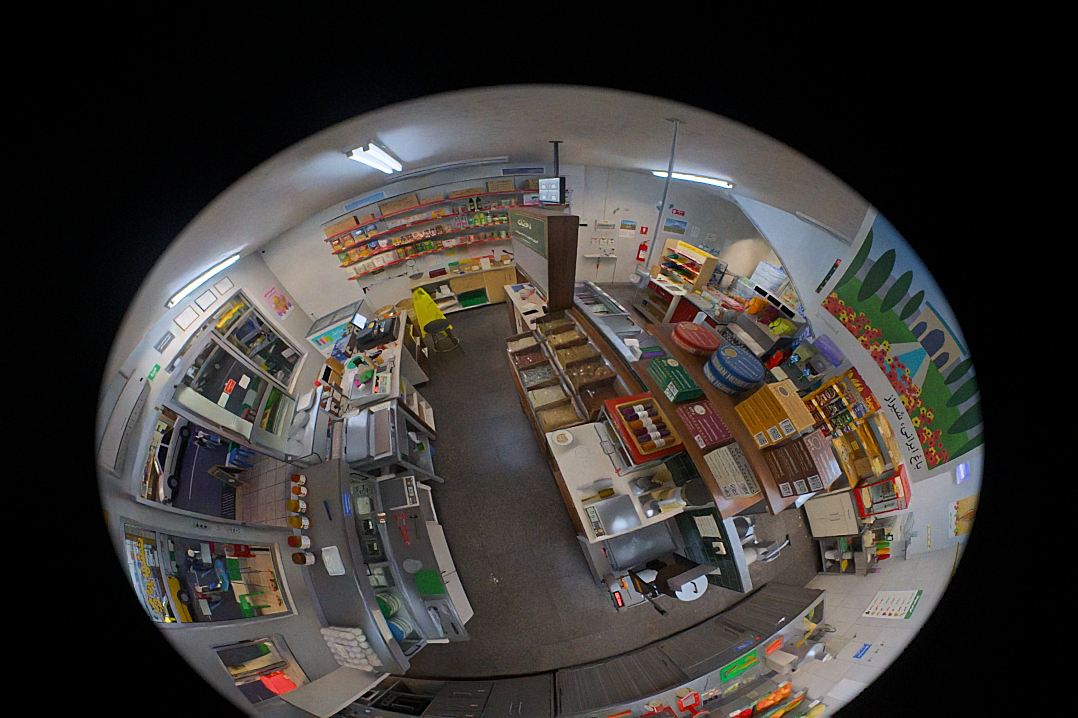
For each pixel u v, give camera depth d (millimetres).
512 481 2308
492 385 2800
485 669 1431
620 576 1295
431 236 2001
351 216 1233
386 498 1542
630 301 3613
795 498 450
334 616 721
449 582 1582
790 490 423
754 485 577
